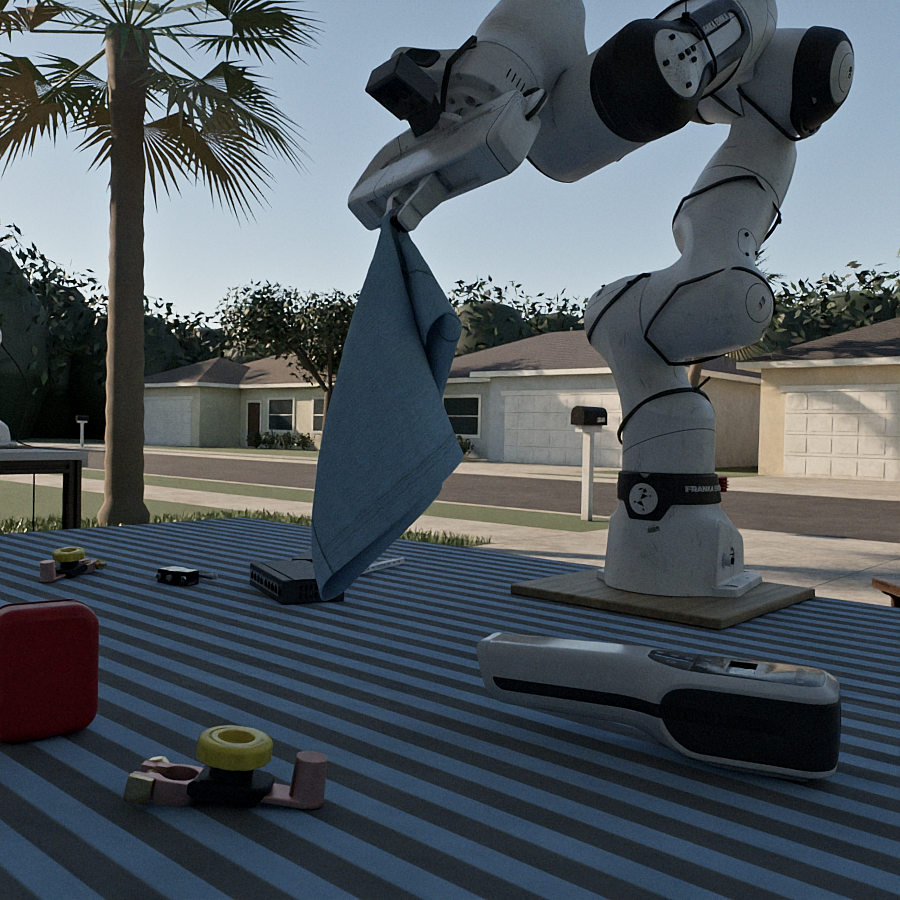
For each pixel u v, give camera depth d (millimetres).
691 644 834
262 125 8942
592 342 1138
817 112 1053
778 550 7489
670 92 753
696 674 520
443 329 707
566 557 6775
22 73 8489
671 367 1093
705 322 978
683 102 765
